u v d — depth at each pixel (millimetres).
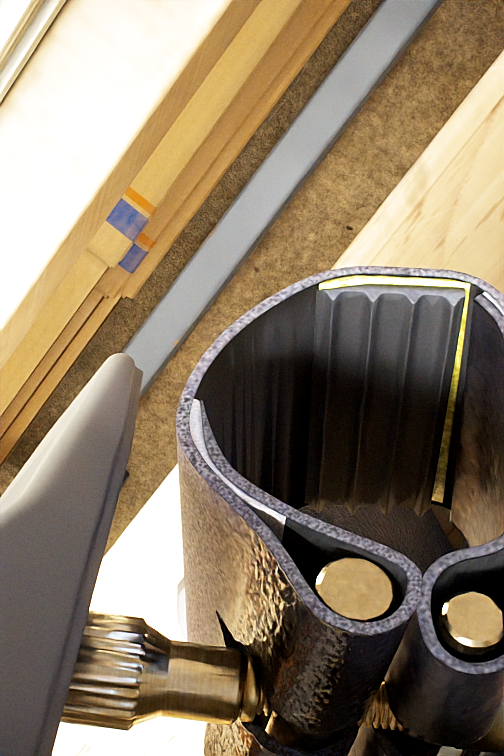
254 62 940
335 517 258
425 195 286
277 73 959
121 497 1138
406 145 1006
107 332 1107
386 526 272
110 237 999
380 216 289
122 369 126
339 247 1038
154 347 852
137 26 253
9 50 249
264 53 938
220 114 956
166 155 973
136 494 1134
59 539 101
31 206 267
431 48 984
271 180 807
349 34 998
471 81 982
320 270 1046
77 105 259
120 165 265
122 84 256
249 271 1062
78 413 117
